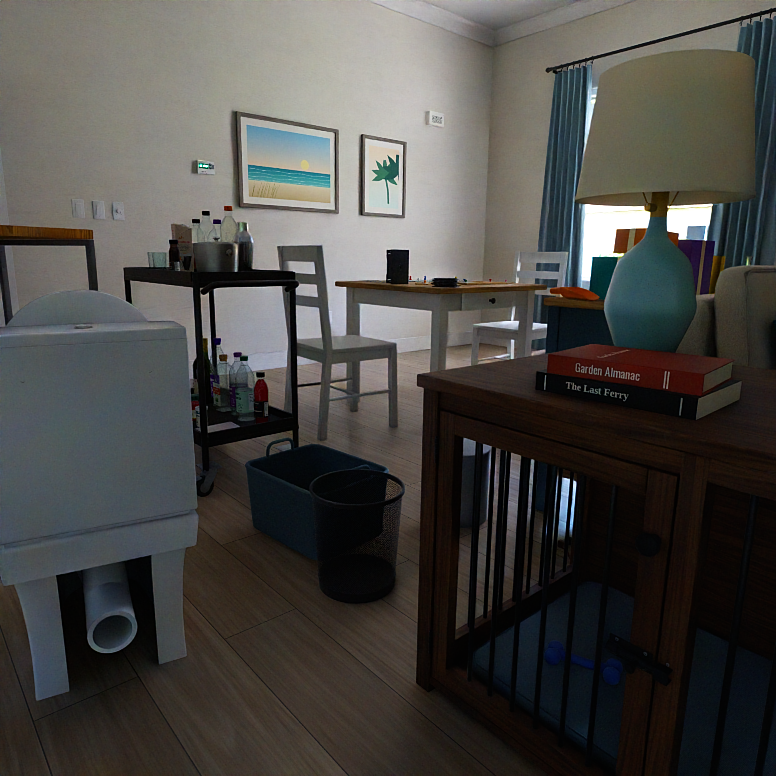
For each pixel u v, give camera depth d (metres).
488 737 1.134
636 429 0.811
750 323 1.523
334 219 4.968
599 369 0.932
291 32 4.445
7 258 3.280
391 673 1.305
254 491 1.938
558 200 5.401
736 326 1.525
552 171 5.378
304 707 1.204
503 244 6.041
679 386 0.855
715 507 1.333
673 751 0.849
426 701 1.224
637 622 0.862
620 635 1.308
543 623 1.006
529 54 5.542
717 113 1.026
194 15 3.976
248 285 2.090
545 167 5.436
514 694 1.081
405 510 2.146
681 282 1.157
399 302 3.267
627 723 0.895
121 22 3.702
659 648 0.839
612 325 1.237
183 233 2.437
